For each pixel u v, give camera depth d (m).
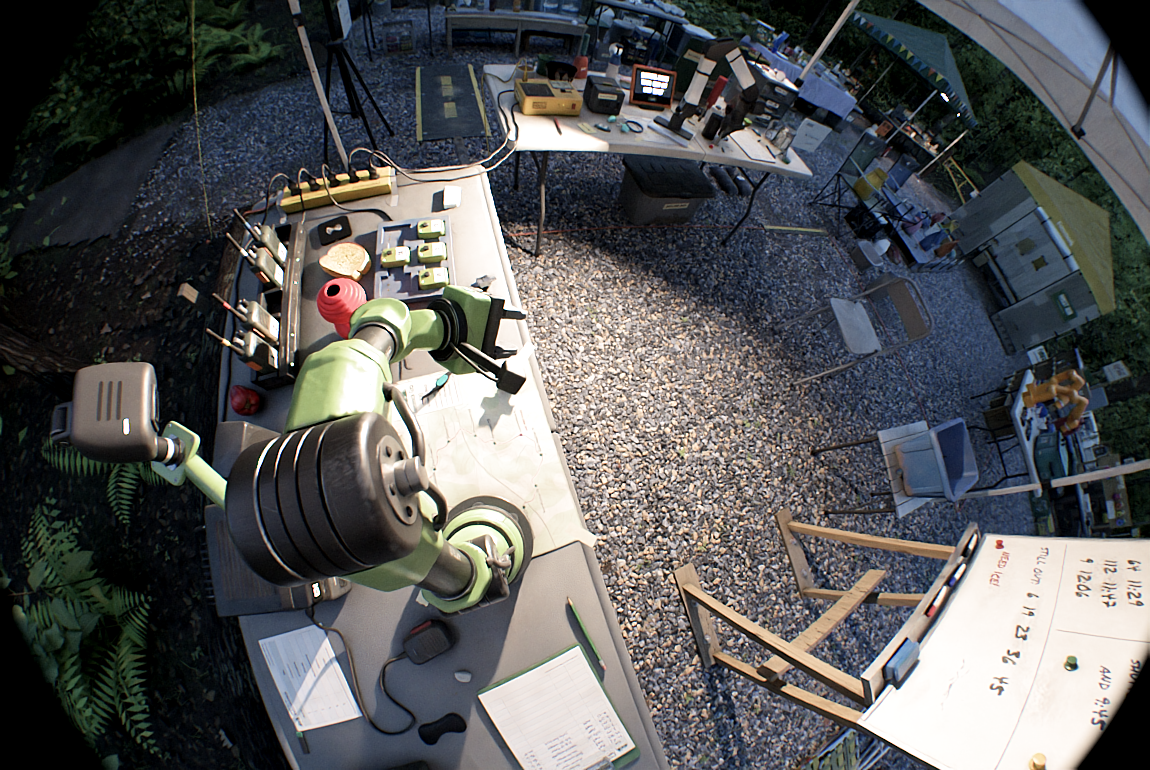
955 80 3.490
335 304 0.507
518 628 0.521
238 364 0.540
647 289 1.844
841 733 1.102
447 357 0.321
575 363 1.561
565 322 1.630
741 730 1.093
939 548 0.788
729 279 2.067
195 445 0.235
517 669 0.492
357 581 0.119
